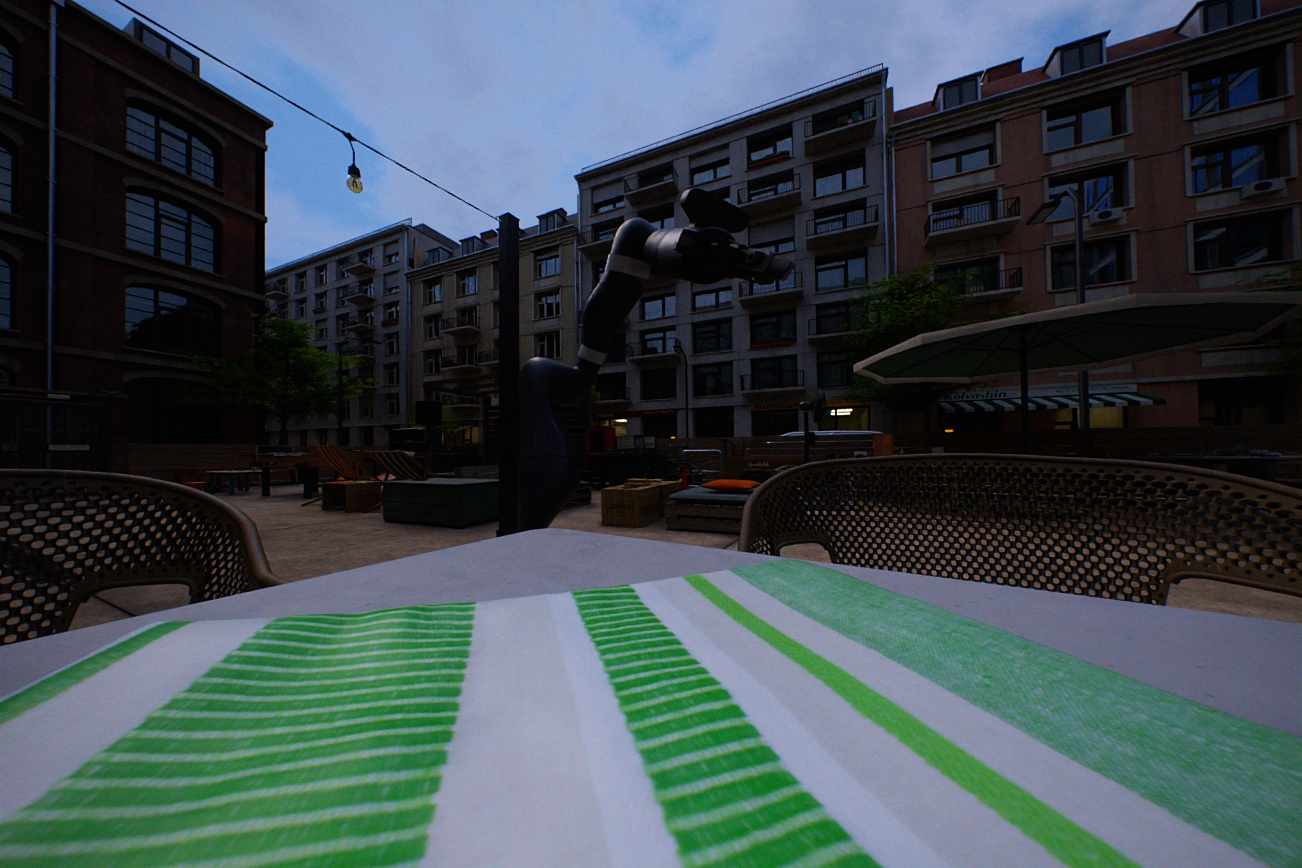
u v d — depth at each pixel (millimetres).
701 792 65
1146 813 60
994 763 71
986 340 4264
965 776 68
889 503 4657
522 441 597
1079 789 64
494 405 7526
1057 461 576
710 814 61
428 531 3175
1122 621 146
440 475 6844
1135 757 70
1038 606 161
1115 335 3786
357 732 78
